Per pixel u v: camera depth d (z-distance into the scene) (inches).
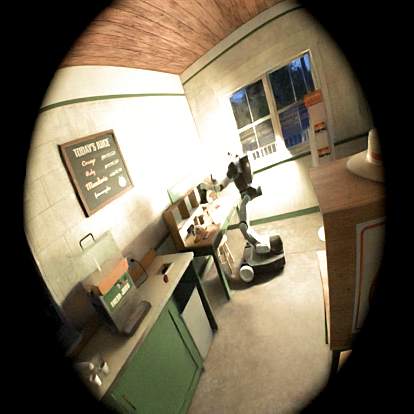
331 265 20.70
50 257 42.99
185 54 97.01
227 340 70.53
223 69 107.14
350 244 18.68
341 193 20.27
